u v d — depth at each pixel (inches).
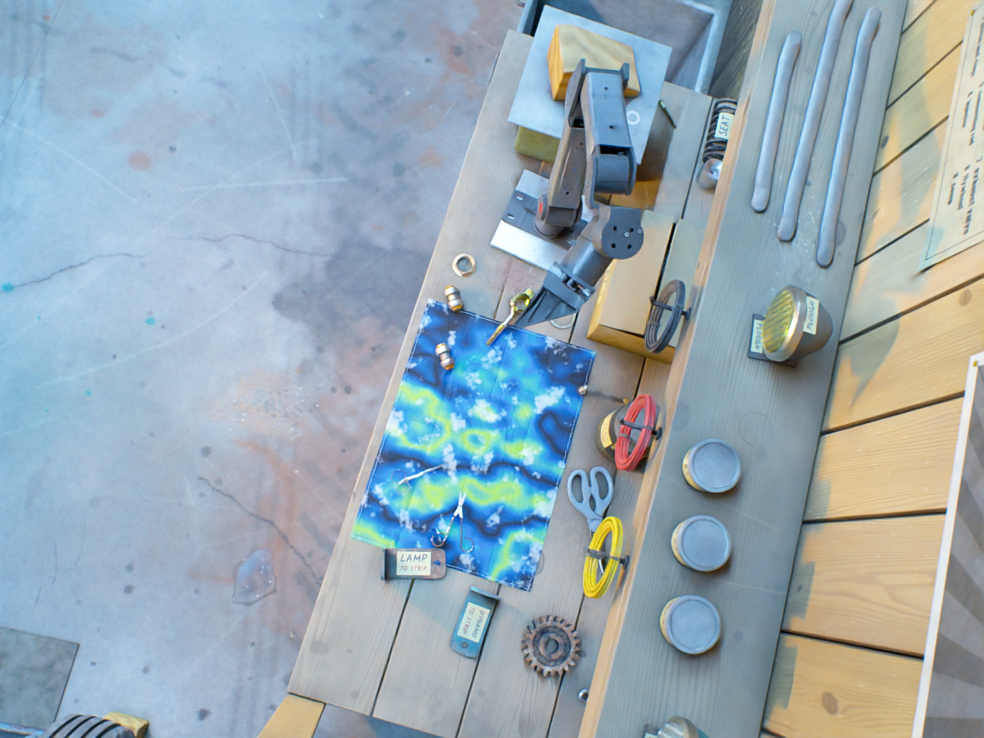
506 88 71.33
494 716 60.51
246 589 92.45
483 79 109.03
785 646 45.75
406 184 104.72
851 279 51.85
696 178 71.36
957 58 47.48
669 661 45.53
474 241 68.06
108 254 98.59
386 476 63.20
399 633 60.97
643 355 67.31
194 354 97.26
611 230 44.81
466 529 63.07
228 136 103.39
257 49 106.30
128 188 100.56
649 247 64.70
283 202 102.39
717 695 45.44
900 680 35.37
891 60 55.42
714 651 45.92
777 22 55.04
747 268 51.03
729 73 103.51
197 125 103.24
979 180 41.15
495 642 61.60
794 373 49.92
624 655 45.33
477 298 67.06
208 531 93.29
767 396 49.42
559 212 62.91
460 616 61.48
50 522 91.61
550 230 66.70
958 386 37.74
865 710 37.07
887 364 44.43
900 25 56.10
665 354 65.51
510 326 66.84
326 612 60.71
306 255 101.30
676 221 70.49
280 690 90.65
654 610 46.02
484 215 68.64
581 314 67.78
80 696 88.31
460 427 64.64
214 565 92.60
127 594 90.95
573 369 66.66
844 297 51.36
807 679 42.52
